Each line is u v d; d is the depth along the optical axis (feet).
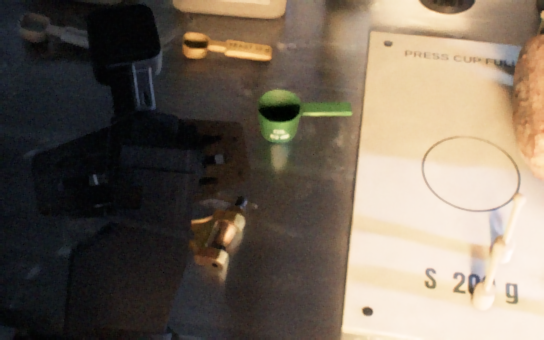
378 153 3.662
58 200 2.095
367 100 3.854
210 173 2.136
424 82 3.902
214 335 3.216
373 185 3.558
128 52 2.032
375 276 3.289
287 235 3.476
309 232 3.478
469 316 3.161
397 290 3.246
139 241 1.722
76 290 1.711
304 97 3.941
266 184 3.642
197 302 3.308
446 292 3.228
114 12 2.088
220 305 3.294
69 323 1.709
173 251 1.727
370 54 4.034
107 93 4.029
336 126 3.821
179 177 1.729
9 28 4.353
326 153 3.728
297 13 4.297
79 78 4.102
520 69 3.497
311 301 3.282
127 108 2.065
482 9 4.237
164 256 1.726
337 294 3.294
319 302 3.277
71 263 1.723
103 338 1.750
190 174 1.731
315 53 4.114
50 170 2.101
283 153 3.742
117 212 1.719
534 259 3.295
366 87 3.905
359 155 3.663
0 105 4.021
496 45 4.022
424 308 3.192
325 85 3.980
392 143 3.691
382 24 4.212
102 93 4.031
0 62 4.202
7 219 3.607
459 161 3.610
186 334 3.226
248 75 4.049
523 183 3.520
